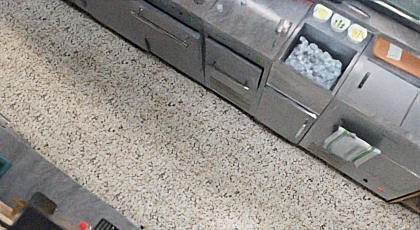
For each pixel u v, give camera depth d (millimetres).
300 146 2638
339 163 2383
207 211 2492
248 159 2606
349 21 1888
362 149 1920
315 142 2351
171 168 2584
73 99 2745
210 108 2727
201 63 2372
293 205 2507
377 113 1792
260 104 2322
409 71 1823
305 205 2507
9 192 1627
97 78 2801
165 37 2299
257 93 2272
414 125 1760
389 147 1882
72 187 1635
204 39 2111
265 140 2651
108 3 2443
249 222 2470
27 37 2911
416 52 1676
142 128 2676
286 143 2645
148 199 2515
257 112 2451
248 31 1914
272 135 2663
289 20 1936
